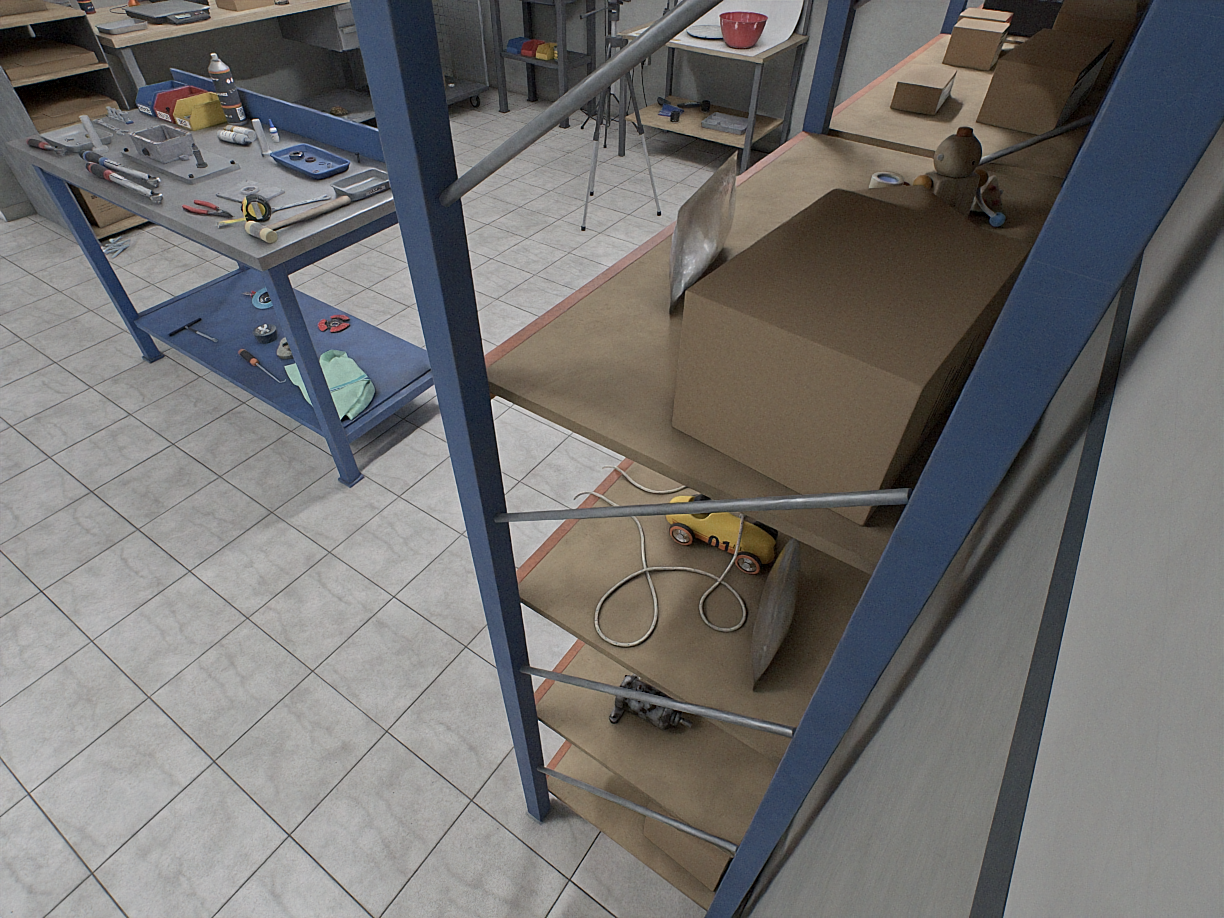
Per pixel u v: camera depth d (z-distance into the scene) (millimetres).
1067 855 154
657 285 841
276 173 2091
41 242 3630
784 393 535
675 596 980
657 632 936
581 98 410
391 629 1948
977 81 1524
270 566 2103
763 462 593
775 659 909
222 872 1498
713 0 336
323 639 1921
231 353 2581
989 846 203
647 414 660
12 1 3049
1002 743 240
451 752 1696
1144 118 259
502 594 920
